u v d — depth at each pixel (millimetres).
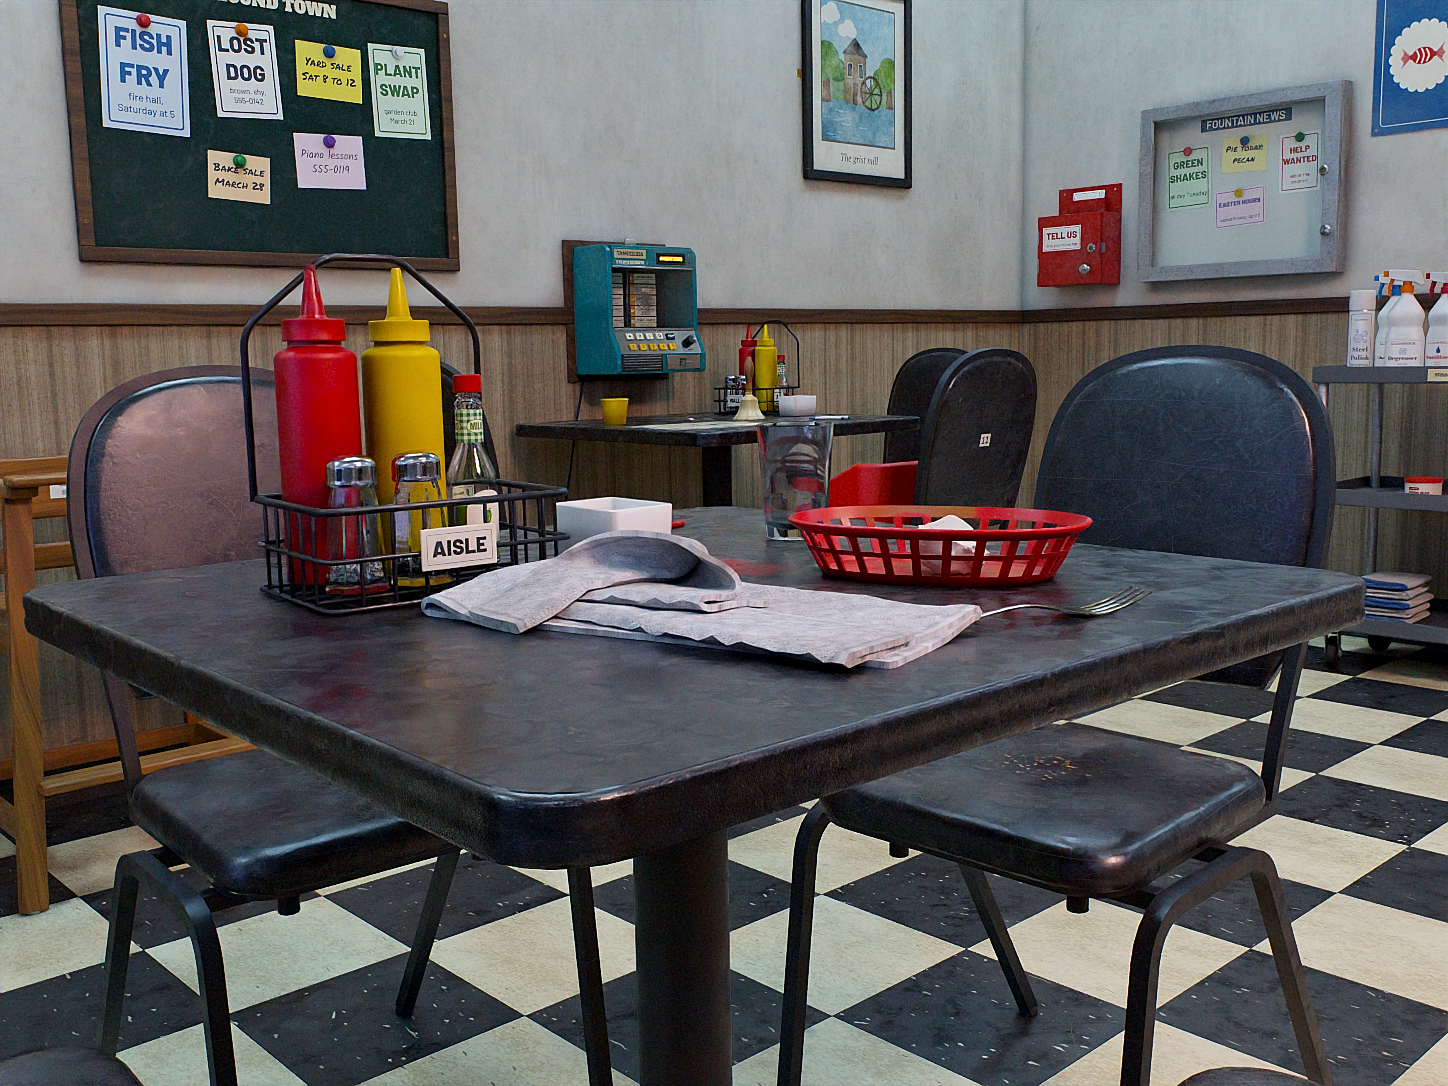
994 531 987
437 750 623
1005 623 880
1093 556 1148
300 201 3125
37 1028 1925
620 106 3724
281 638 880
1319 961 2050
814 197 4260
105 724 2935
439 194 3364
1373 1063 1759
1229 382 1592
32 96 2737
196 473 1659
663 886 1062
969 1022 1887
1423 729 3247
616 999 1975
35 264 2767
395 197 3285
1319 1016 1884
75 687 2887
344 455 976
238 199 3027
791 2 4122
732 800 604
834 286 4355
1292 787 2847
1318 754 3069
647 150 3800
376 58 3220
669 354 3660
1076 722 3368
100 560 1586
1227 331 4467
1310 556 1521
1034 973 2030
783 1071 1548
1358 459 4203
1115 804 1374
